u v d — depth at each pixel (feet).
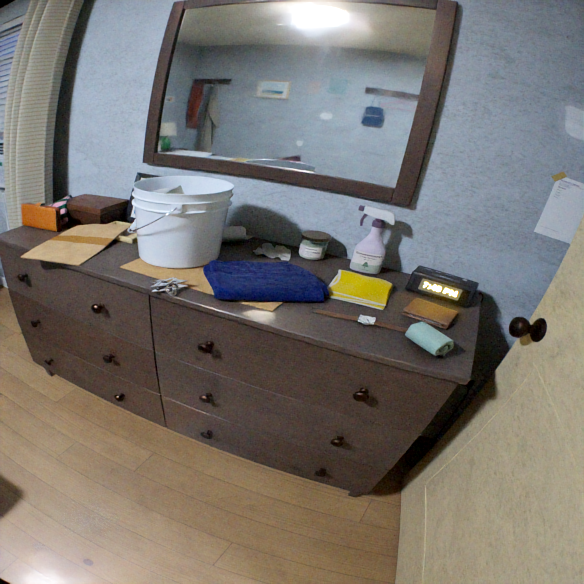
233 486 3.924
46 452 3.794
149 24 3.195
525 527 1.619
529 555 1.391
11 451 3.631
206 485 3.878
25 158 4.186
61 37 3.166
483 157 3.041
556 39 2.090
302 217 3.984
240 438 3.756
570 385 1.923
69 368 4.390
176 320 3.114
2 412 4.174
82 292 3.422
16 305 4.154
